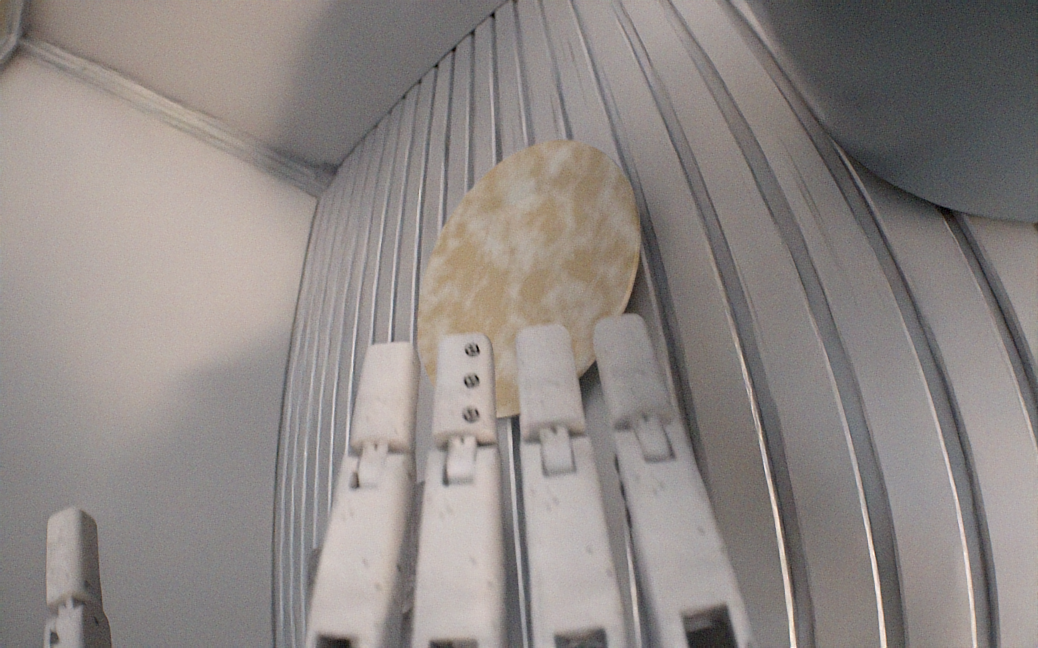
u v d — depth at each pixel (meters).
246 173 0.619
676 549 0.067
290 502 0.452
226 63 0.490
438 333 0.320
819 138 0.199
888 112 0.107
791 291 0.180
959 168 0.103
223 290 0.536
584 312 0.240
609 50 0.318
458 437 0.094
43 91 0.361
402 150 0.522
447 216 0.393
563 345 0.107
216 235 0.550
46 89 0.365
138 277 0.443
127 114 0.471
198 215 0.535
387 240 0.463
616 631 0.058
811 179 0.186
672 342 0.226
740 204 0.209
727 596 0.059
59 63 0.368
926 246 0.143
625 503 0.084
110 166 0.439
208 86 0.514
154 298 0.454
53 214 0.362
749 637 0.053
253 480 0.478
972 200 0.113
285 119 0.598
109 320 0.398
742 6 0.242
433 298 0.337
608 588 0.064
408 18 0.490
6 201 0.310
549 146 0.296
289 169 0.655
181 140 0.538
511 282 0.295
